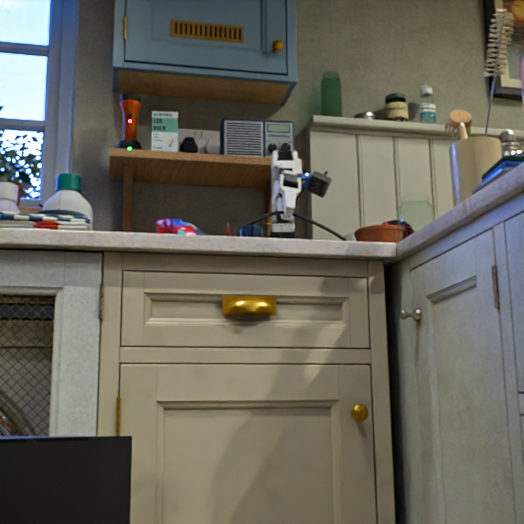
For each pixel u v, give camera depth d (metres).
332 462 1.380
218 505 1.324
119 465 0.361
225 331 1.382
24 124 2.246
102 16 2.156
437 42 2.374
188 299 1.385
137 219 2.054
